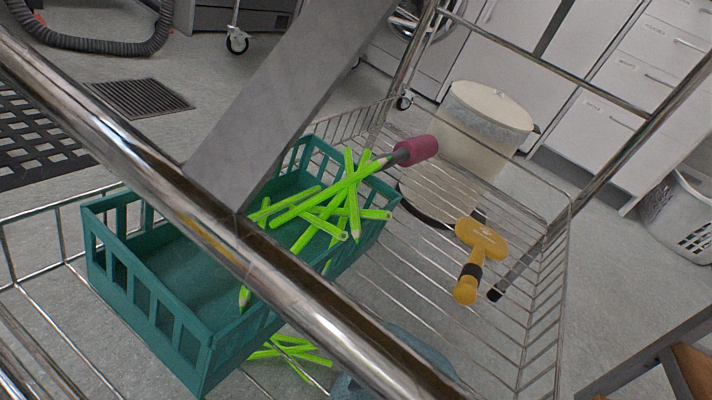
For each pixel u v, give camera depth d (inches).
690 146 59.96
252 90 3.40
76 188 28.18
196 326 9.23
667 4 55.31
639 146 25.16
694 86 22.50
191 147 37.28
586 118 65.67
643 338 40.80
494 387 28.28
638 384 34.64
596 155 66.97
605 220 64.42
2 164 27.10
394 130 34.41
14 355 10.27
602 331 38.99
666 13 55.71
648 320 44.11
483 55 69.25
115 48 44.72
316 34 3.40
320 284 2.90
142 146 3.36
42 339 19.78
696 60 55.95
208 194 3.21
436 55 76.14
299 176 20.76
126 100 39.10
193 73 49.82
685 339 24.12
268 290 2.86
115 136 3.38
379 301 30.70
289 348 23.37
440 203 40.55
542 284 41.65
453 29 72.89
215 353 9.71
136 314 11.32
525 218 53.20
